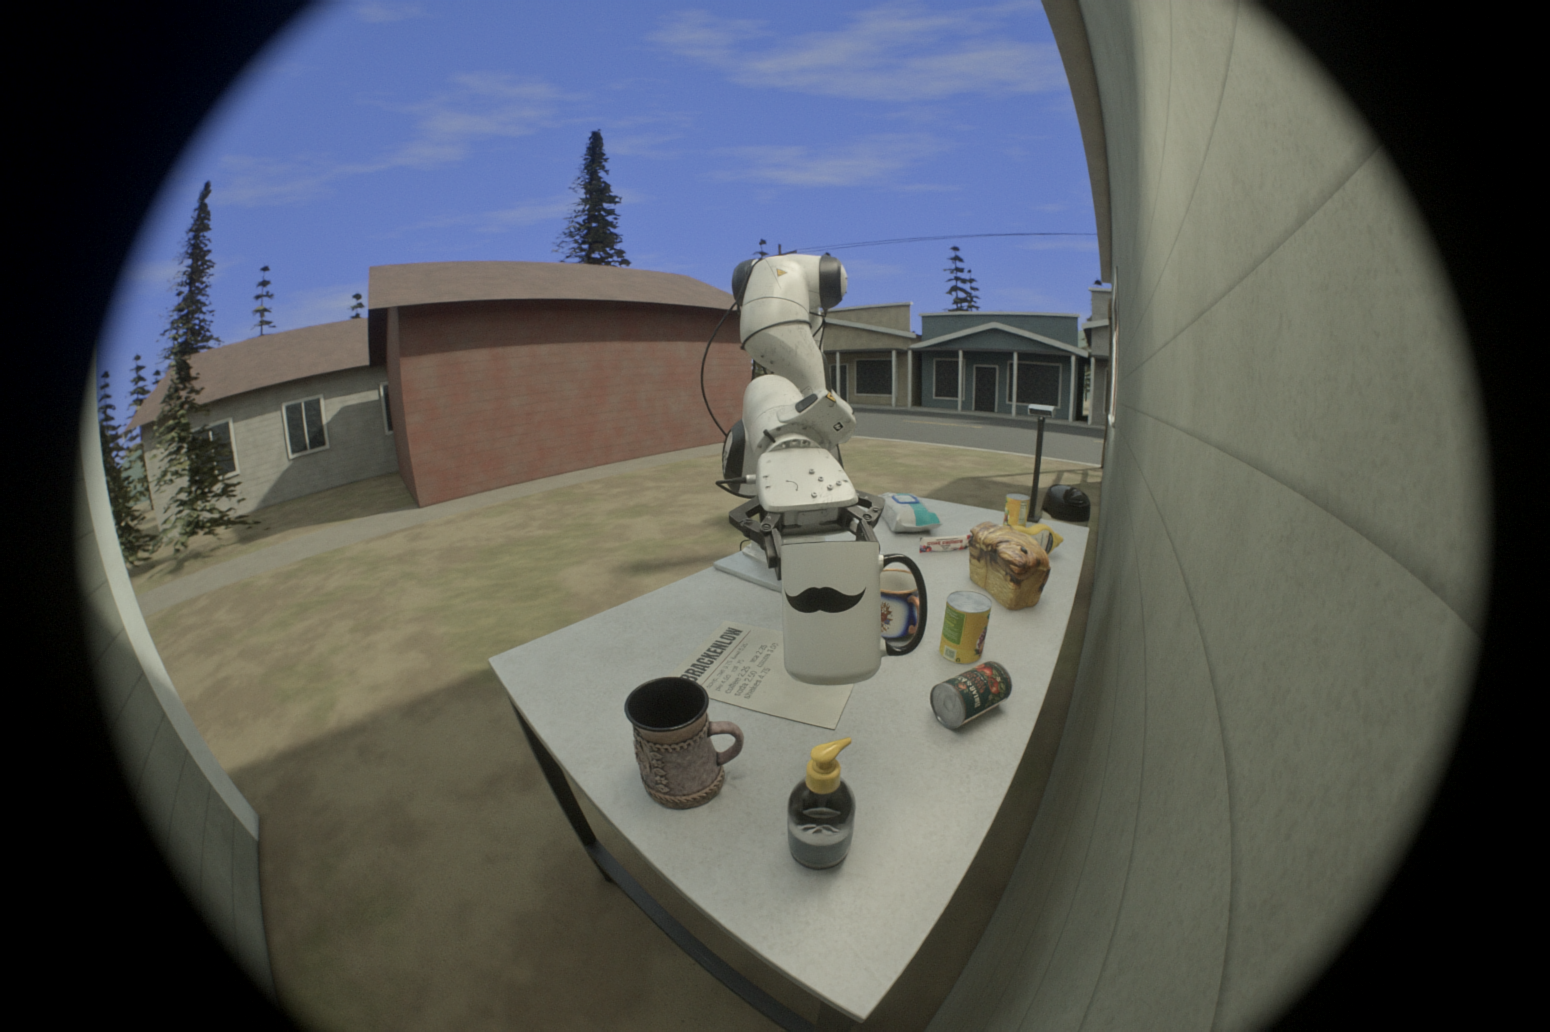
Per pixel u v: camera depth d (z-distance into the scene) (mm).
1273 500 166
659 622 840
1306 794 66
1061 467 6451
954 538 1141
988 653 700
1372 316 55
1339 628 81
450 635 2089
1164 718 293
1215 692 198
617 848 1031
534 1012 486
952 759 486
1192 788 174
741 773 486
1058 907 321
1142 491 847
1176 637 338
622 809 421
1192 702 237
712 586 994
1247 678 157
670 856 366
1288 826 67
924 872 339
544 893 835
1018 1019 190
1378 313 51
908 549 1178
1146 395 911
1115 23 314
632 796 441
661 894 897
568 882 888
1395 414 51
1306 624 108
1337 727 64
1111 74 600
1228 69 86
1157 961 94
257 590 2287
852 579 350
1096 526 3641
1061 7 706
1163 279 572
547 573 2966
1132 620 646
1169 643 359
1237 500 232
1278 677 122
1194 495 371
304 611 2104
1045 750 1321
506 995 507
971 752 493
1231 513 243
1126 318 1737
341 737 1176
